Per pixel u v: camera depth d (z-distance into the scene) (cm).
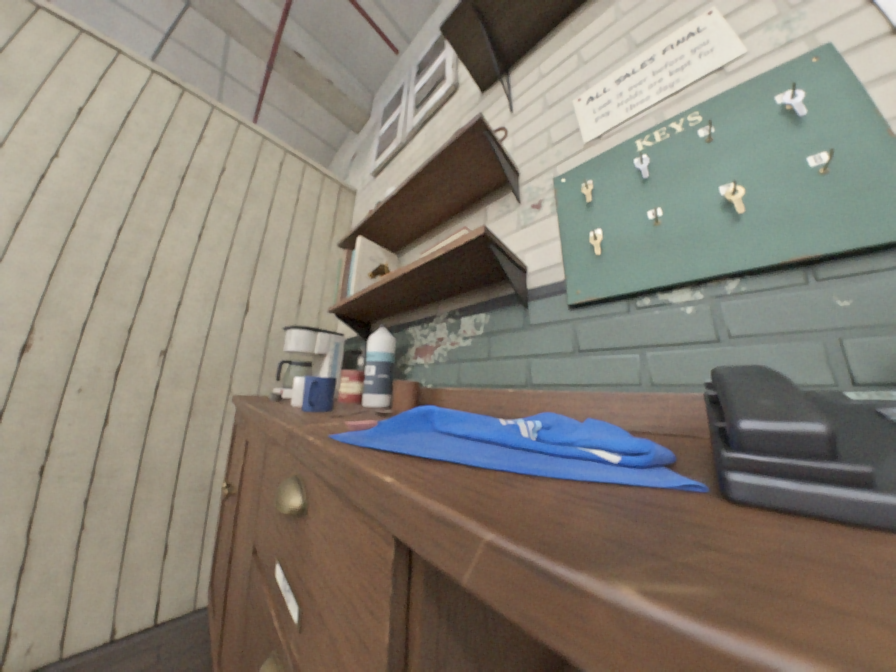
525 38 72.9
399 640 17.3
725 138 37.0
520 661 26.7
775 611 6.1
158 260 93.0
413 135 125.0
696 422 34.7
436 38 120.2
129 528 77.5
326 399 57.4
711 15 41.1
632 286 43.9
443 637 18.8
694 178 39.5
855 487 10.0
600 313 49.0
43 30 70.8
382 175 143.4
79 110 78.2
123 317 84.0
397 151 135.1
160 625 78.4
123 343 83.2
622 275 45.4
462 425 34.3
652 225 43.1
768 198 32.5
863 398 16.5
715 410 21.4
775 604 6.3
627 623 7.1
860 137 26.2
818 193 28.8
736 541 9.7
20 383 64.6
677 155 41.7
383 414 53.6
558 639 8.2
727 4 39.7
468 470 19.7
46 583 61.7
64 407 70.9
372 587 18.8
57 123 73.9
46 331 69.8
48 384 68.9
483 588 10.6
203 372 99.7
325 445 26.0
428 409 36.6
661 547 9.6
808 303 29.7
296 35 144.2
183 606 83.5
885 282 24.9
